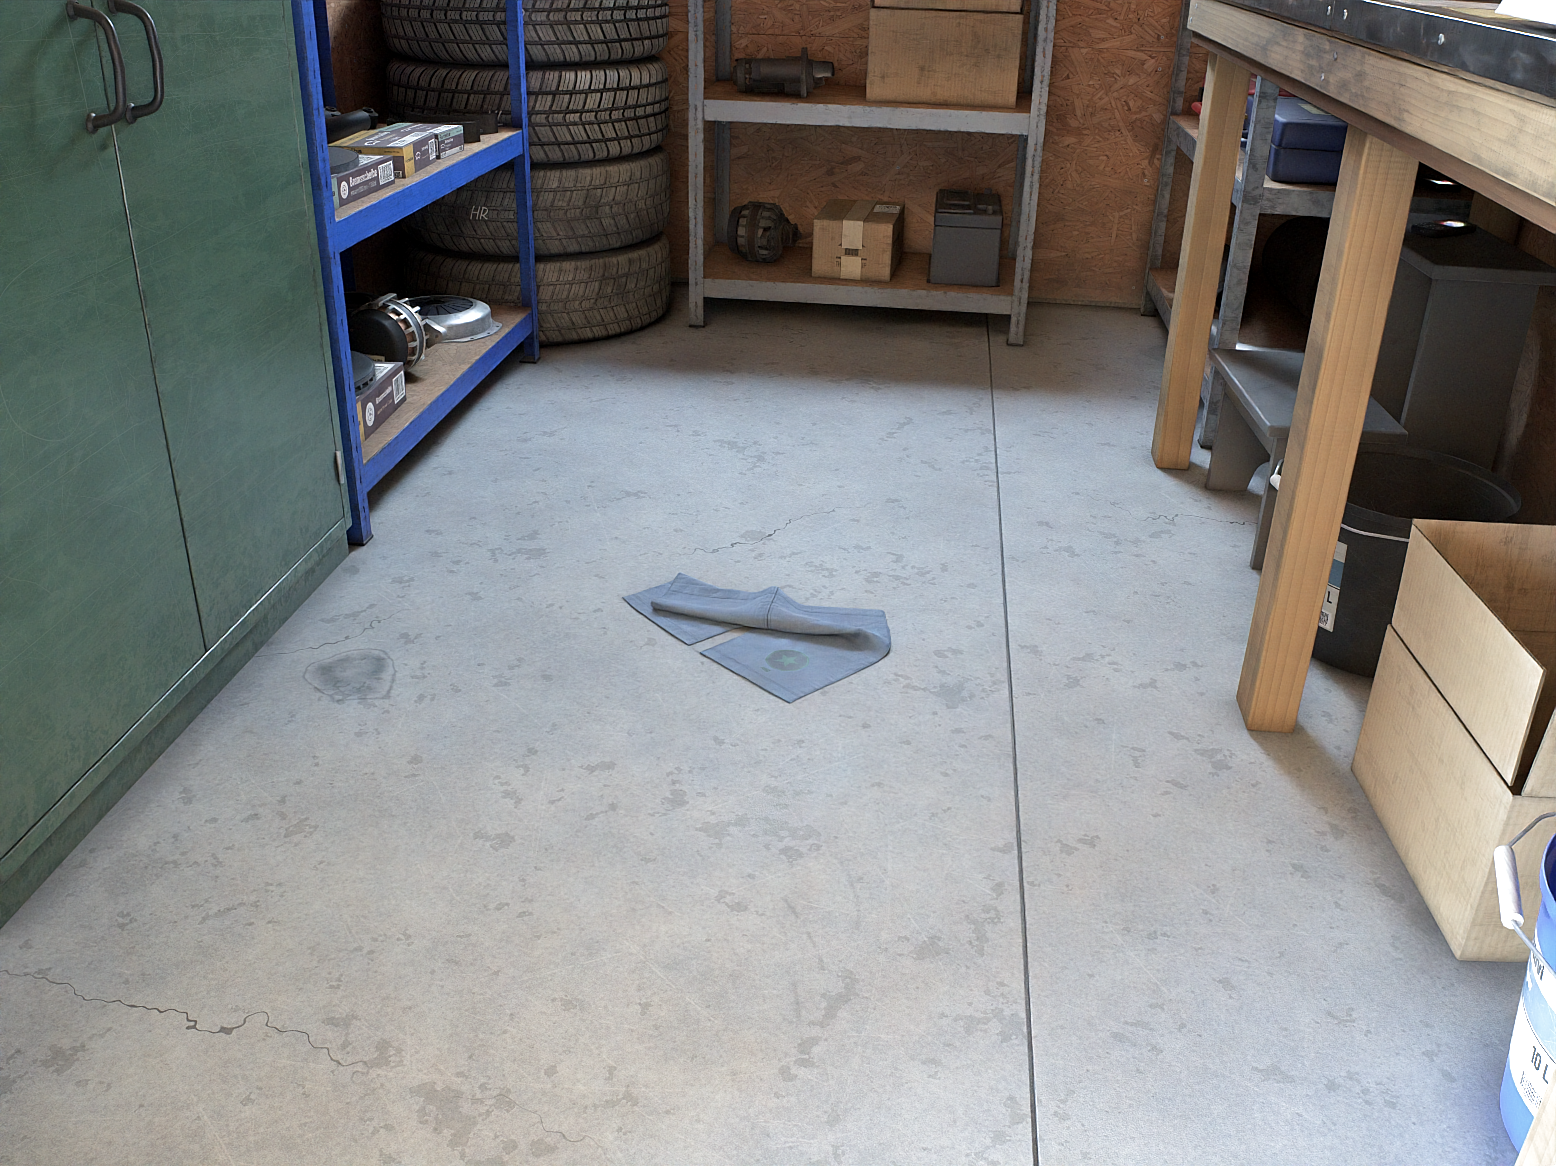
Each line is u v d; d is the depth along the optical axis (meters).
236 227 1.647
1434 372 1.958
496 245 2.965
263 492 1.774
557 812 1.511
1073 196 3.405
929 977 1.290
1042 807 1.541
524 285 2.933
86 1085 1.137
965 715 1.715
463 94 2.819
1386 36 1.183
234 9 1.593
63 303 1.321
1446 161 1.065
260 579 1.784
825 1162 1.093
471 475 2.389
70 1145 1.079
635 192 3.036
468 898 1.375
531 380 2.871
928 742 1.657
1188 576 2.093
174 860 1.414
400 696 1.721
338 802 1.515
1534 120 0.882
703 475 2.414
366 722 1.665
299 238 1.816
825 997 1.263
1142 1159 1.100
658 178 3.107
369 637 1.857
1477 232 2.088
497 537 2.159
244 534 1.731
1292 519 1.565
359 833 1.466
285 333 1.800
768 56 3.344
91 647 1.415
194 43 1.514
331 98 2.800
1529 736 1.586
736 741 1.649
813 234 3.202
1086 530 2.240
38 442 1.301
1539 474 2.115
